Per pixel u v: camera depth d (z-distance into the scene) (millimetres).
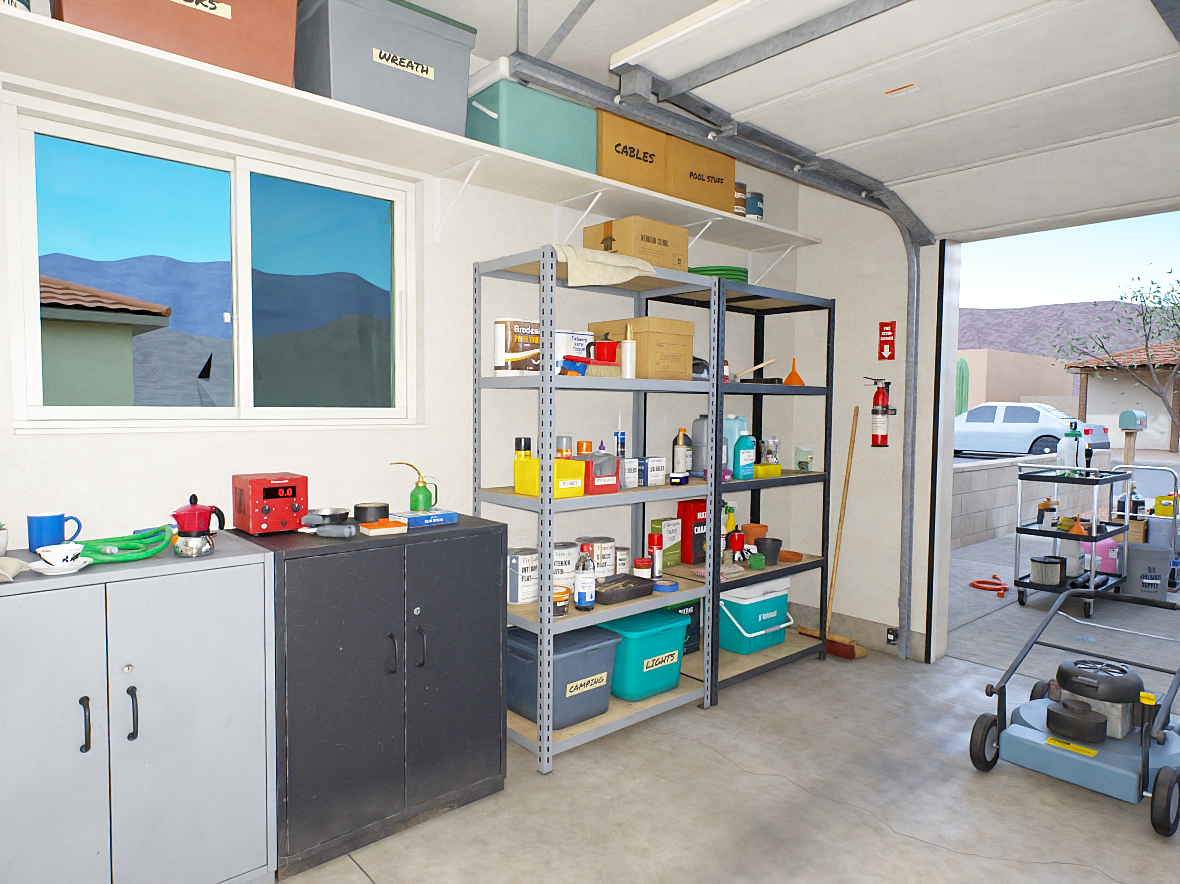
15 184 1984
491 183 2810
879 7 1813
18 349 2004
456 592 2341
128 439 2127
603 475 2771
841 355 4094
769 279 4118
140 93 2026
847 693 3382
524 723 2795
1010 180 3035
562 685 2714
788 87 2322
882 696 3352
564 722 2746
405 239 2745
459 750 2376
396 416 2748
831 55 2121
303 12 2231
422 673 2274
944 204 3308
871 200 3349
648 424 3535
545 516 2557
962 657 3888
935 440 3724
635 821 2327
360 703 2145
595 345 2899
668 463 3642
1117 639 4226
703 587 3145
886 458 3919
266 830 1994
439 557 2294
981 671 3685
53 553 1677
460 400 2845
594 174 2799
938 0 1840
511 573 2838
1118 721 2557
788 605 4385
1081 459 5087
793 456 4339
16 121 1980
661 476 3099
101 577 1711
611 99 2333
